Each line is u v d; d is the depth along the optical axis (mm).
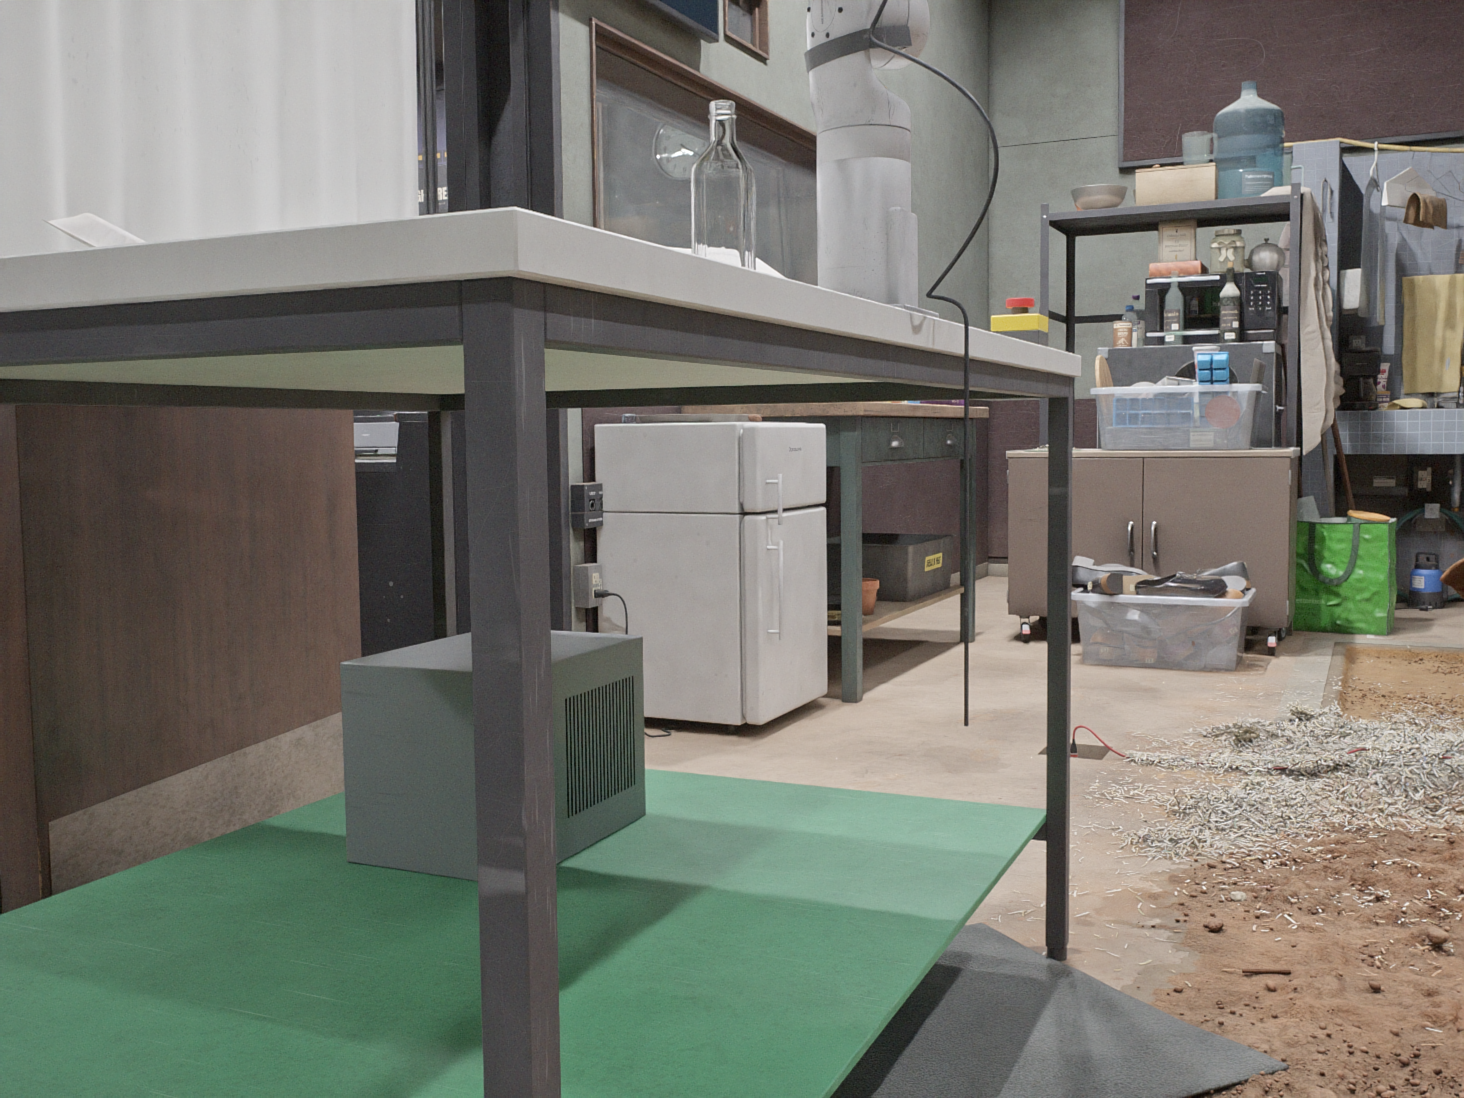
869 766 3310
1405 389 6306
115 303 786
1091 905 2321
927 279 6524
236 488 2400
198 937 1595
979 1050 1769
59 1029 1348
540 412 703
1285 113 6774
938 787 3106
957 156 6934
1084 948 2129
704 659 3660
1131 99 7083
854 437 4023
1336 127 6680
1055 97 7300
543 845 714
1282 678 4407
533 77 3593
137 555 2150
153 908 1696
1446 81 6463
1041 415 5660
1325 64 6680
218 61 2049
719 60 4453
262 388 2068
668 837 1972
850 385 2146
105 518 2079
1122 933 2190
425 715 1798
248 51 2091
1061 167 7314
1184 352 5335
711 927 1609
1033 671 4592
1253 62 6819
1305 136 6742
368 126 2377
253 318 746
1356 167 6363
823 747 3517
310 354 1278
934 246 6614
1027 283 7438
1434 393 6218
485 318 684
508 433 683
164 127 1945
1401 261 6312
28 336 819
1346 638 5226
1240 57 6843
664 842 1948
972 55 7144
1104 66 7180
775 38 4854
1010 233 7457
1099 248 7260
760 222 5873
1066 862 2064
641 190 6109
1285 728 3547
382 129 2401
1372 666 4818
